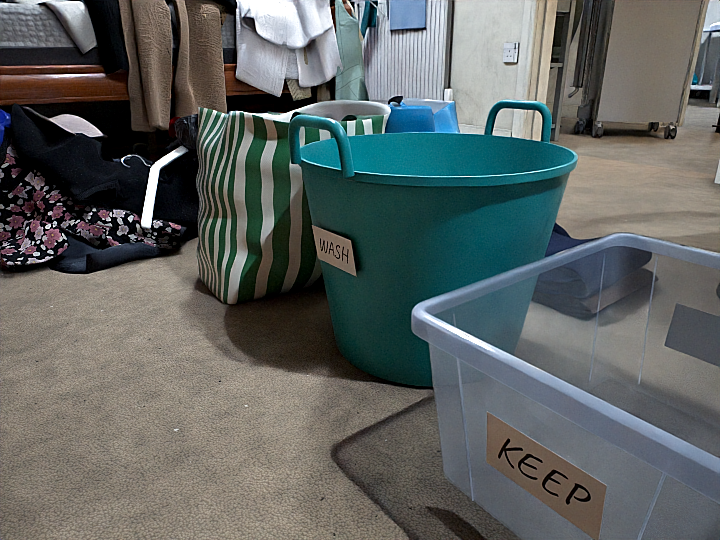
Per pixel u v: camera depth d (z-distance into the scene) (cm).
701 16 325.9
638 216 150.0
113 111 319.1
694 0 270.0
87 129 147.4
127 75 182.5
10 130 125.0
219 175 92.4
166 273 111.8
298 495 54.3
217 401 69.5
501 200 58.7
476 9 262.5
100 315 93.4
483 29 261.7
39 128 134.9
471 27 267.4
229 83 203.6
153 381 73.9
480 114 274.9
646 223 143.6
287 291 100.2
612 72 289.8
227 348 82.3
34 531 50.3
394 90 315.9
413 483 55.7
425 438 62.4
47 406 68.7
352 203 61.9
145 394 71.0
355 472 57.3
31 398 70.3
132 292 102.7
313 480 56.2
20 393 71.4
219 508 52.8
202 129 98.8
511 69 253.5
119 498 54.1
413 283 63.6
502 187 57.9
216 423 65.2
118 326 89.4
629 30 281.0
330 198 64.3
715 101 555.2
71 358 79.8
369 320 69.2
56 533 50.1
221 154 93.1
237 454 60.0
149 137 257.6
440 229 59.5
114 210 121.6
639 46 282.6
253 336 85.9
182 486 55.6
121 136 321.6
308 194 70.4
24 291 103.5
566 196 172.6
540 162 79.6
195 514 52.1
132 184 130.7
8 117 128.9
